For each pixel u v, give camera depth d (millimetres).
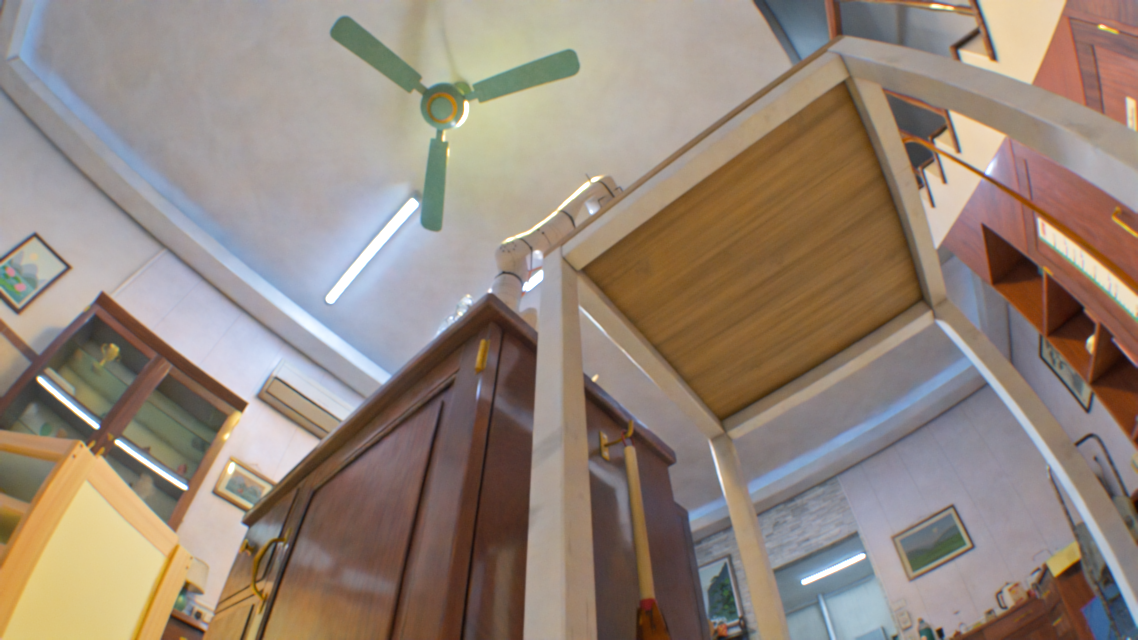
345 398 3481
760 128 416
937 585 2943
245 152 2607
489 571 356
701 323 598
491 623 325
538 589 236
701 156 437
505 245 1016
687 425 4142
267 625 539
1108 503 248
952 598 2777
